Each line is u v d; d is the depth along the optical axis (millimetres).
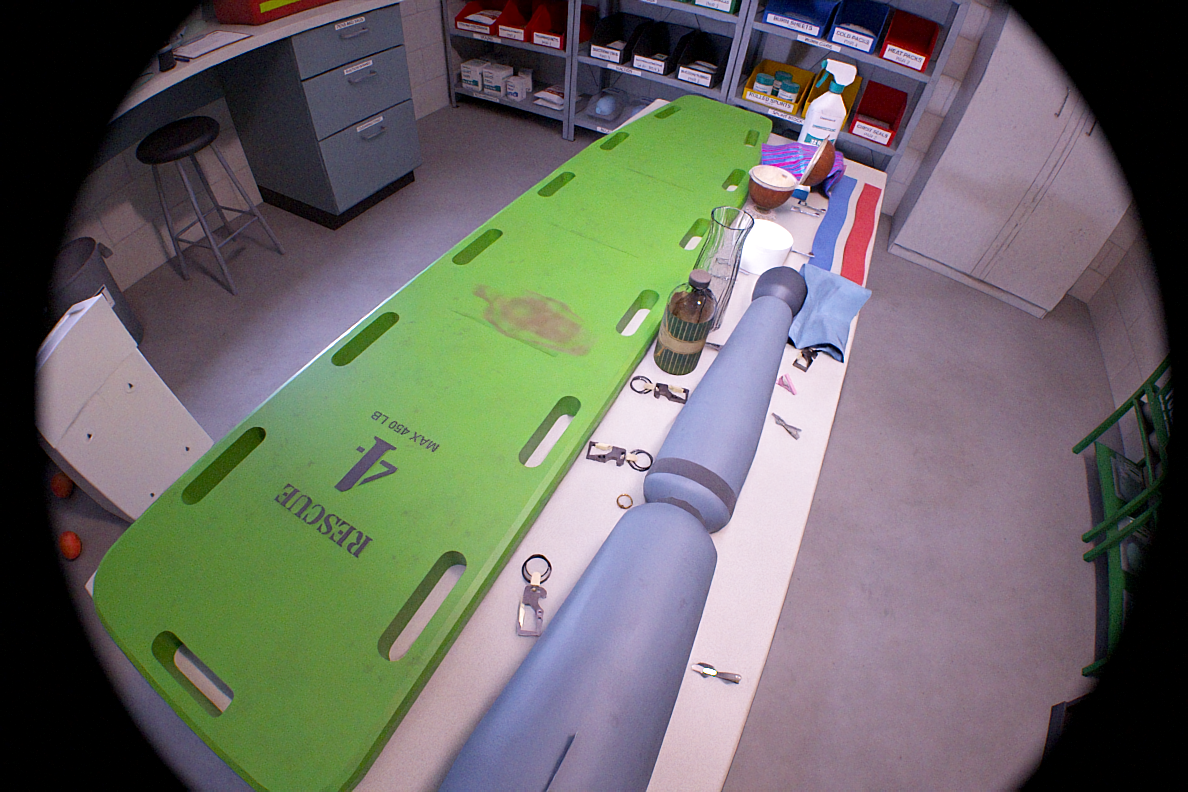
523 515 576
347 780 398
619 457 679
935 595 1379
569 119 2858
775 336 752
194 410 1533
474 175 2600
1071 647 1284
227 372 1644
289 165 2016
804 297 850
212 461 574
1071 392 2008
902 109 2223
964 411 1859
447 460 610
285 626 470
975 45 2009
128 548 492
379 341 722
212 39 1389
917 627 1316
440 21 2772
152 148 1438
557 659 414
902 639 1293
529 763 352
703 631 554
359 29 1741
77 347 939
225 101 1907
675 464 581
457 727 471
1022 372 2050
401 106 2121
